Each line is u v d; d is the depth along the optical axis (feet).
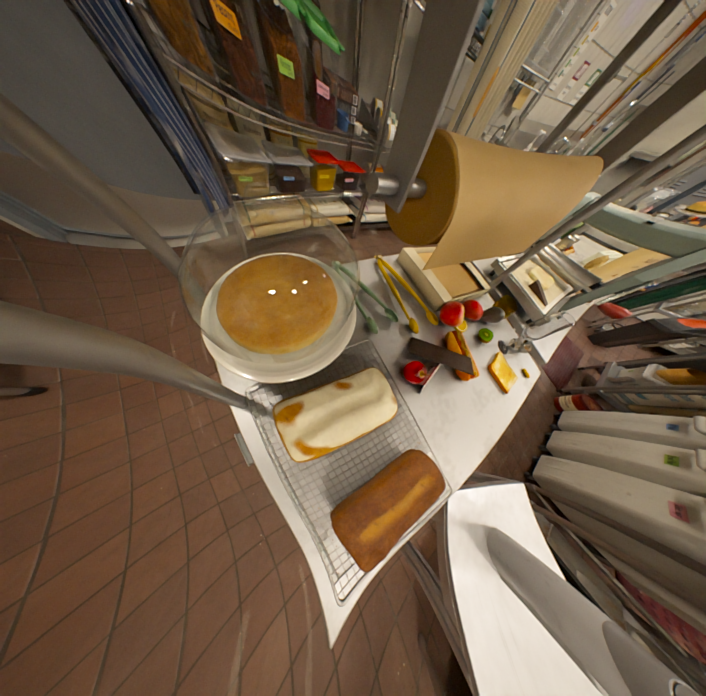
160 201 4.026
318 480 1.040
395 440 1.180
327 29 2.839
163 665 2.320
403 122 0.309
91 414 2.886
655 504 3.237
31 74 3.116
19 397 2.866
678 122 9.953
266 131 3.708
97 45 2.520
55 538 2.460
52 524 2.489
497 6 3.615
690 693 0.960
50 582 2.375
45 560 2.412
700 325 7.624
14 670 2.250
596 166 0.762
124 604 2.373
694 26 8.692
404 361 1.500
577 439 4.500
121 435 2.849
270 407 1.135
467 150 0.354
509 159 0.443
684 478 3.465
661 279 2.131
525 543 1.506
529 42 3.560
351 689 2.563
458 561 1.312
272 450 1.042
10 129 0.462
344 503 0.870
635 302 10.782
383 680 2.659
